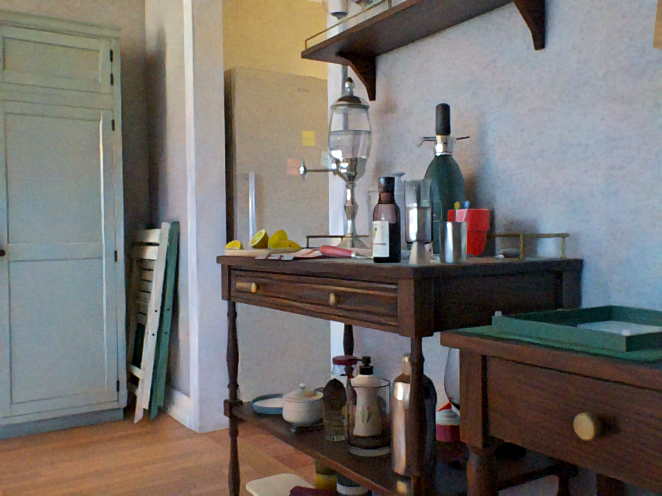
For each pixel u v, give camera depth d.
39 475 2.514
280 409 1.589
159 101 3.427
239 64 3.903
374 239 1.149
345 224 1.942
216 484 2.391
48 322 3.004
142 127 3.596
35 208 2.969
